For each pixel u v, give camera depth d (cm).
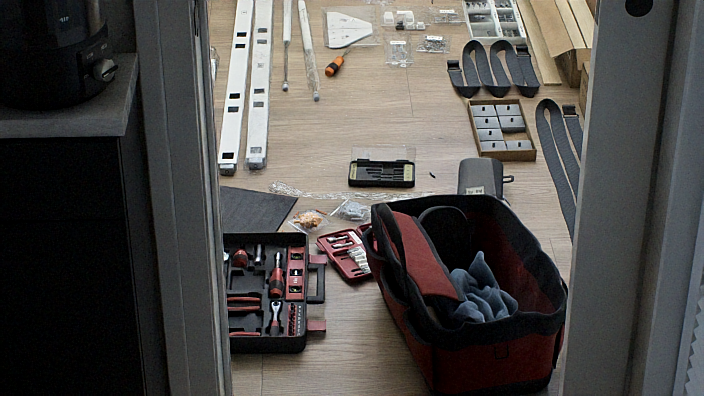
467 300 284.4
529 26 423.1
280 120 377.3
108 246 201.6
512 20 430.1
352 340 294.3
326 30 426.3
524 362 273.4
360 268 314.7
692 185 220.1
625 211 235.8
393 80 397.4
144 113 216.1
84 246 201.5
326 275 314.8
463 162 349.7
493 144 359.4
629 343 251.0
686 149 216.6
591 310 246.7
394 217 272.7
